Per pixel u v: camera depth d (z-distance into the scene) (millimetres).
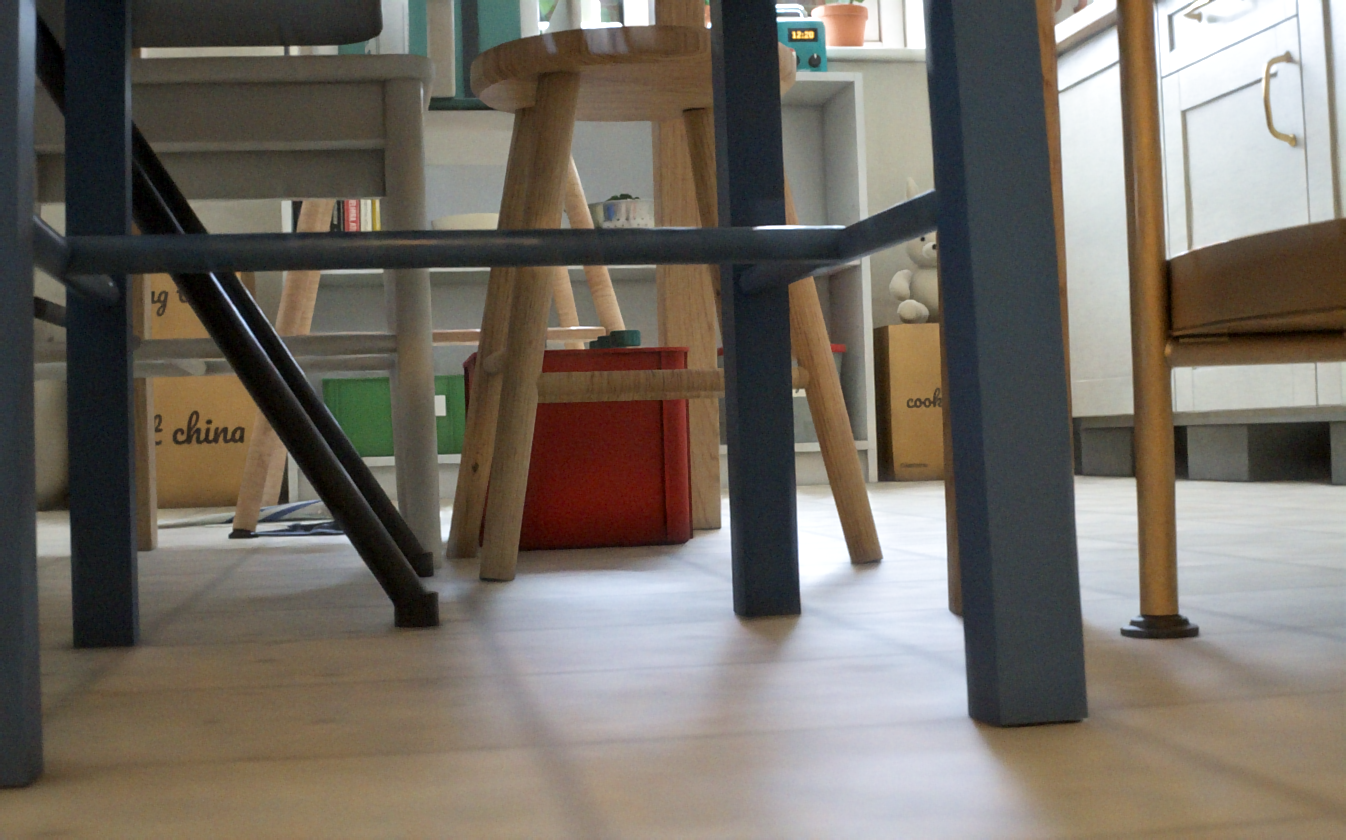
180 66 1539
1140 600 907
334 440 1468
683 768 588
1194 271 855
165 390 3474
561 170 1486
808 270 930
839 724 666
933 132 693
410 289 1571
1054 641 648
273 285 3854
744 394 1073
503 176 3902
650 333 3948
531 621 1088
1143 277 901
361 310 3847
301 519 2642
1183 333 877
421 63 1576
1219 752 575
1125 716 656
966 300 664
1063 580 651
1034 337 659
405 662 899
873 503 2682
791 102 3972
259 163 1925
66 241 791
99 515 999
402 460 1951
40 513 3395
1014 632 645
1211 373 2981
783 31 3886
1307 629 897
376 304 3852
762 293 1050
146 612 1216
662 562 1567
